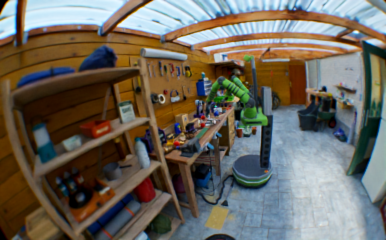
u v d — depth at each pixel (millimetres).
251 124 1460
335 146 1951
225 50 2953
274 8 936
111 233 641
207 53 3140
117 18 735
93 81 772
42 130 364
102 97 1002
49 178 512
